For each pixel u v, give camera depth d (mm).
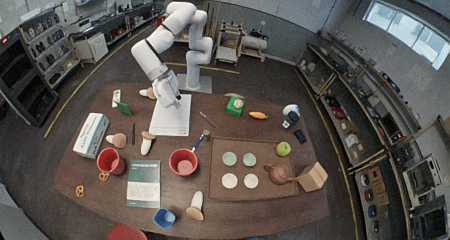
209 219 420
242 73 2465
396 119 918
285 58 3272
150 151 547
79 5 1132
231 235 389
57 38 960
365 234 770
